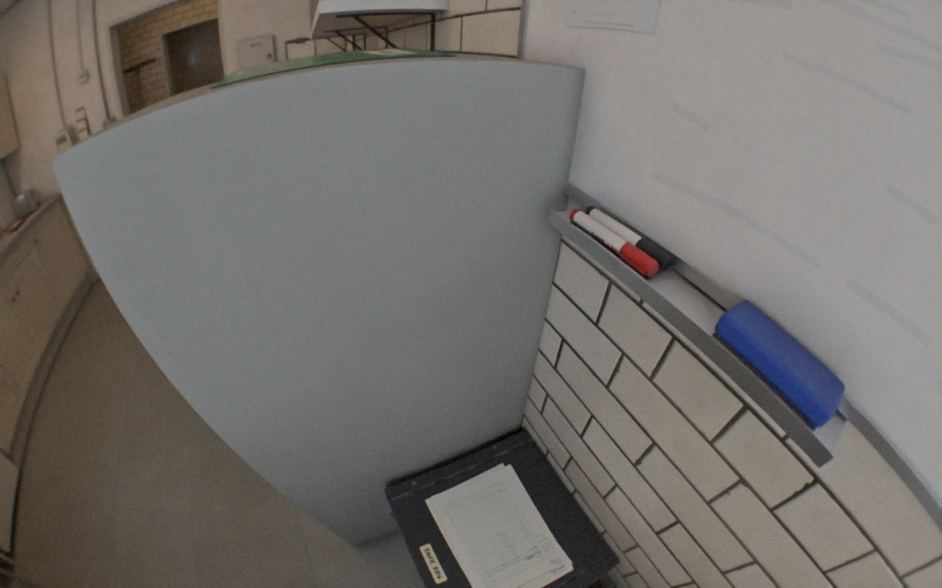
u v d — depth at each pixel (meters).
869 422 0.174
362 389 0.522
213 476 1.029
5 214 0.840
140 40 1.826
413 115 0.323
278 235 0.322
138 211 0.219
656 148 0.332
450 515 0.682
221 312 0.329
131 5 1.000
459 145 0.369
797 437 0.197
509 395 0.770
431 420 0.676
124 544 0.641
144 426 1.091
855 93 0.141
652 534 0.499
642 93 0.322
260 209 0.296
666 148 0.321
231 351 0.362
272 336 0.384
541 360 0.719
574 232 0.398
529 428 0.873
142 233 0.232
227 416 0.410
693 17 0.234
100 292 1.744
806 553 0.232
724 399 0.339
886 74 0.112
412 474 0.792
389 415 0.598
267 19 1.714
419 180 0.371
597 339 0.534
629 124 0.353
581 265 0.524
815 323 0.222
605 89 0.364
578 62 0.385
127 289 0.245
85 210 0.179
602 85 0.366
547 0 0.385
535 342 0.687
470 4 0.571
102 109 1.287
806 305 0.228
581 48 0.371
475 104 0.347
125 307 0.251
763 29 0.184
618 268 0.349
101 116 1.309
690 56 0.256
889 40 0.097
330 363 0.459
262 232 0.310
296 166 0.293
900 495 0.141
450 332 0.545
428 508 0.693
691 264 0.334
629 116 0.349
